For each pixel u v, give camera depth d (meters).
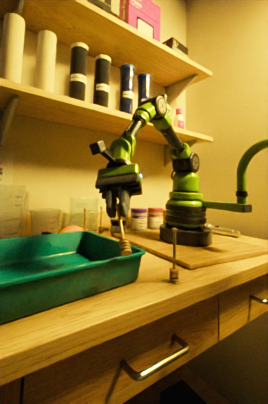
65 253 0.601
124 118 0.808
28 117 0.842
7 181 0.790
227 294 0.555
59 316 0.324
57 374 0.307
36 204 0.848
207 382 1.138
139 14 0.982
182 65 1.060
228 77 1.179
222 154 1.171
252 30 1.098
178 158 0.793
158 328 0.418
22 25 0.700
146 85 1.005
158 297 0.392
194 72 1.118
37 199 0.851
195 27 1.380
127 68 0.938
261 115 1.033
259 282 0.654
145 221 0.982
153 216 1.039
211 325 0.511
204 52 1.313
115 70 1.095
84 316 0.326
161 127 0.696
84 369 0.330
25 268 0.492
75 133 0.955
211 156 1.222
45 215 0.842
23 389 0.283
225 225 1.128
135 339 0.386
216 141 1.205
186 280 0.471
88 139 0.990
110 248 0.547
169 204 0.784
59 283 0.345
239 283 0.533
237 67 1.144
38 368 0.265
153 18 1.036
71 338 0.290
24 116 0.832
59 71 0.928
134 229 0.973
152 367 0.355
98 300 0.374
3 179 0.782
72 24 0.819
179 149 0.765
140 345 0.392
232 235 0.941
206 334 0.499
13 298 0.304
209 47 1.288
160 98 0.657
